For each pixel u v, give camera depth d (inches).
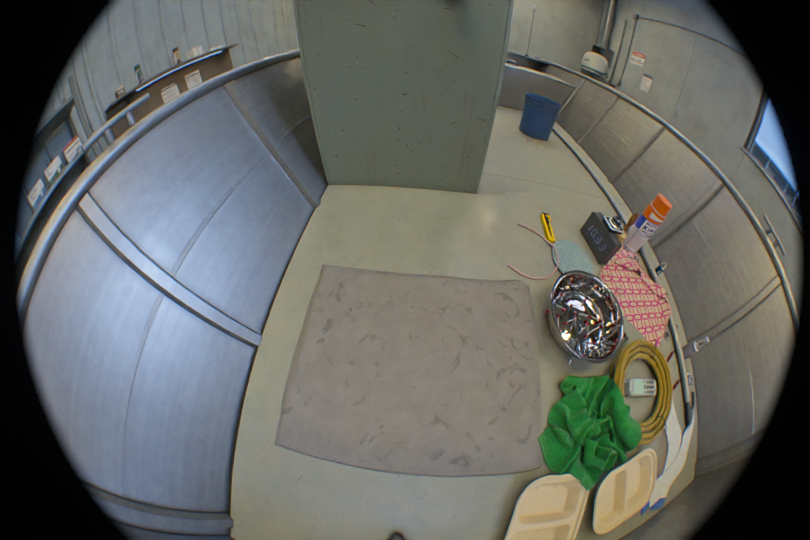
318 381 16.00
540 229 26.44
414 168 27.96
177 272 11.67
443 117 22.10
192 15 26.91
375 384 16.17
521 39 103.49
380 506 10.39
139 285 8.46
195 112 12.11
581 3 61.86
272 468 11.25
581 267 22.40
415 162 27.23
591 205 30.51
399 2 12.35
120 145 5.82
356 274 22.06
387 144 25.52
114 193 6.32
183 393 9.84
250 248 18.81
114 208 6.47
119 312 6.58
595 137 41.30
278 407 14.46
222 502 7.75
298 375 16.11
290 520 8.59
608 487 8.52
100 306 5.14
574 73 48.07
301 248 24.14
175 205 11.62
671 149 20.96
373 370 16.83
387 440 13.59
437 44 15.70
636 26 40.13
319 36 14.99
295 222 24.95
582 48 92.26
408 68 18.03
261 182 20.41
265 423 13.47
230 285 16.30
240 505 8.27
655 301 19.54
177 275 11.65
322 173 30.49
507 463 11.97
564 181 34.07
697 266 16.21
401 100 20.97
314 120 23.13
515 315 18.99
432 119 22.44
